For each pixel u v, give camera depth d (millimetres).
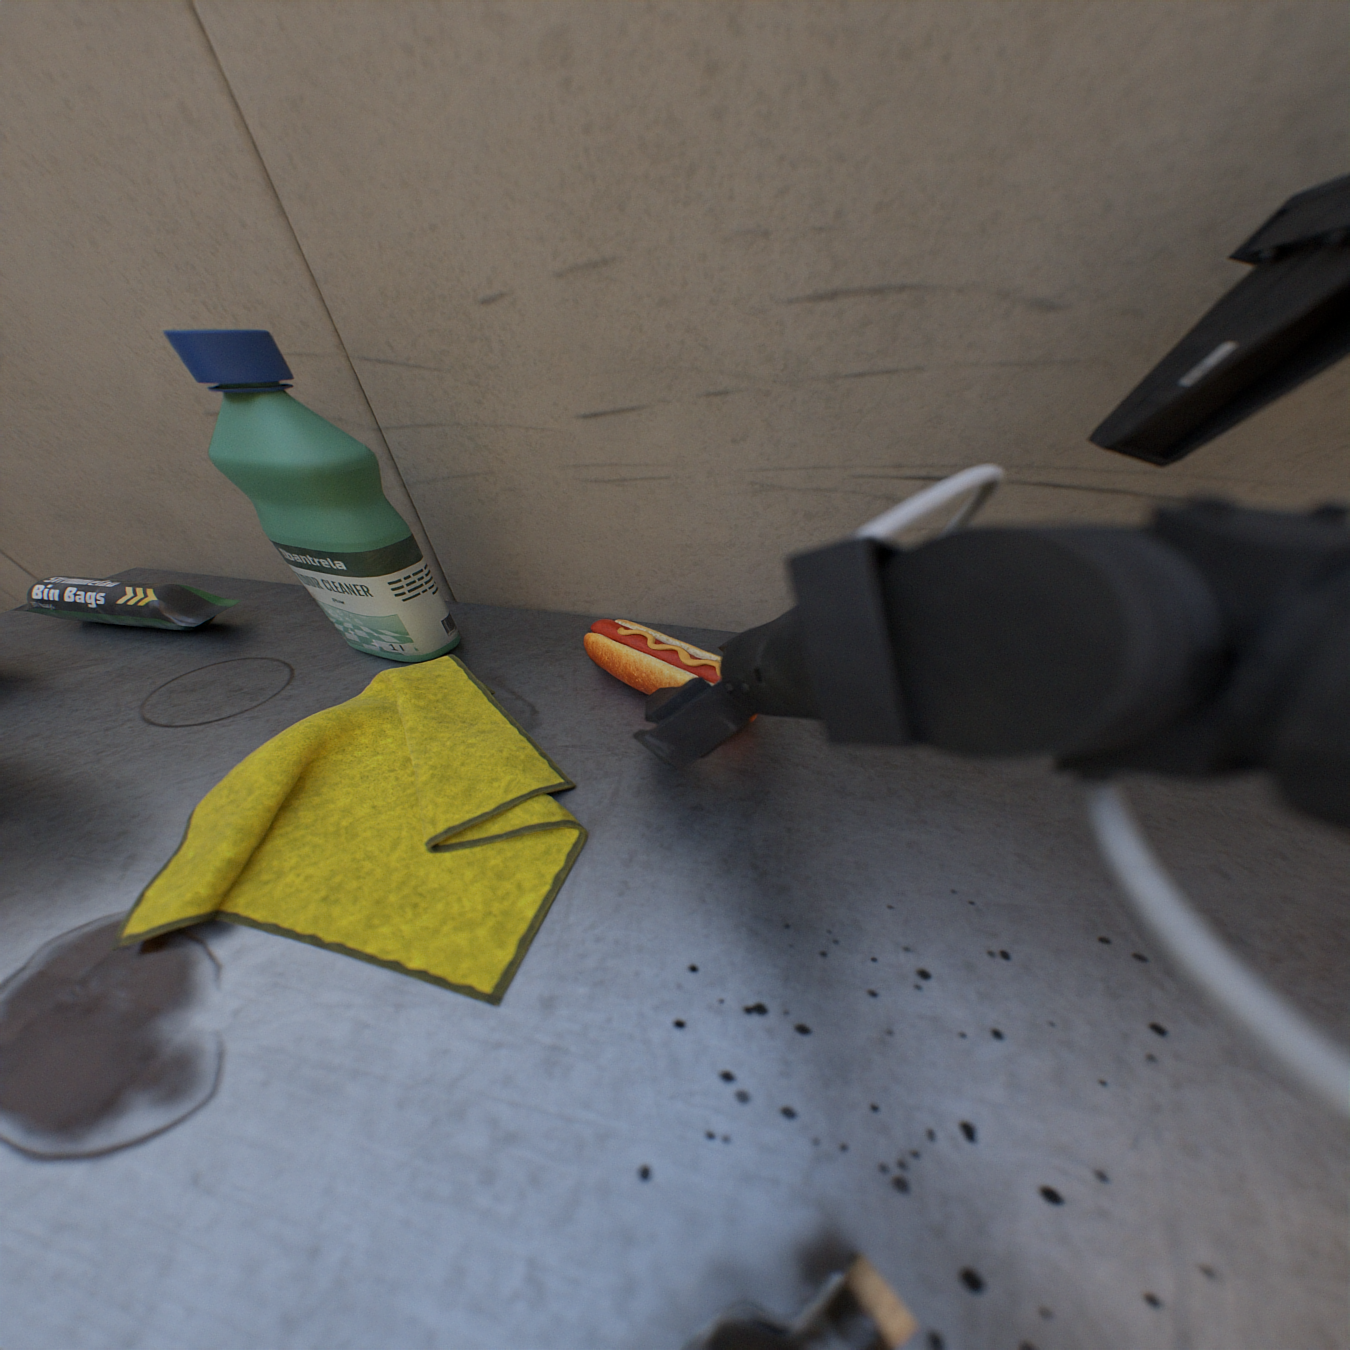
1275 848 239
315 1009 185
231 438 256
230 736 312
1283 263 152
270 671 373
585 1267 133
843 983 191
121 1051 174
